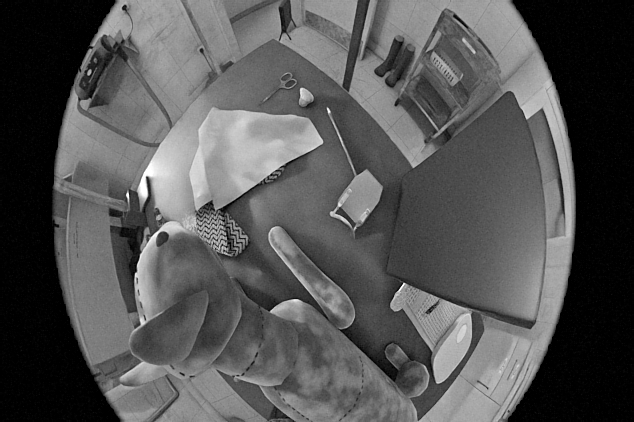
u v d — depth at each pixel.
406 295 0.206
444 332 0.204
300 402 0.086
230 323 0.068
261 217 0.248
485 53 0.242
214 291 0.067
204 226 0.232
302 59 0.306
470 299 0.068
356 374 0.116
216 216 0.242
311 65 0.302
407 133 1.077
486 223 0.070
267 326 0.103
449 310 0.216
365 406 0.093
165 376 0.504
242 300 0.100
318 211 0.250
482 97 0.564
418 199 0.190
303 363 0.104
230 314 0.070
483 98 0.560
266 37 1.283
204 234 0.226
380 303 0.228
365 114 0.280
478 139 0.083
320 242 0.243
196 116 0.284
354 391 0.100
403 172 0.262
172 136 0.278
